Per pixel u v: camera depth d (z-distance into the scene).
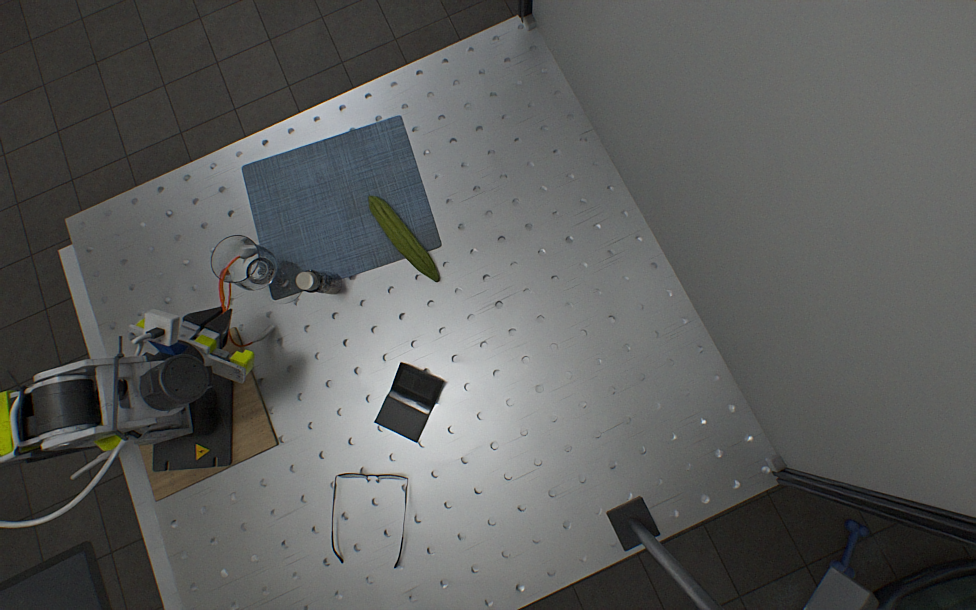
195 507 0.879
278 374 0.913
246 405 0.896
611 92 0.821
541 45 1.002
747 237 0.636
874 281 0.471
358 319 0.923
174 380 0.605
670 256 0.888
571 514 0.839
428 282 0.927
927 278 0.416
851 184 0.447
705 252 0.759
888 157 0.401
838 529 1.480
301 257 0.950
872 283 0.474
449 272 0.928
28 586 1.587
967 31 0.311
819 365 0.612
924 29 0.334
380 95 1.004
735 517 1.503
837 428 0.635
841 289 0.517
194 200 0.991
